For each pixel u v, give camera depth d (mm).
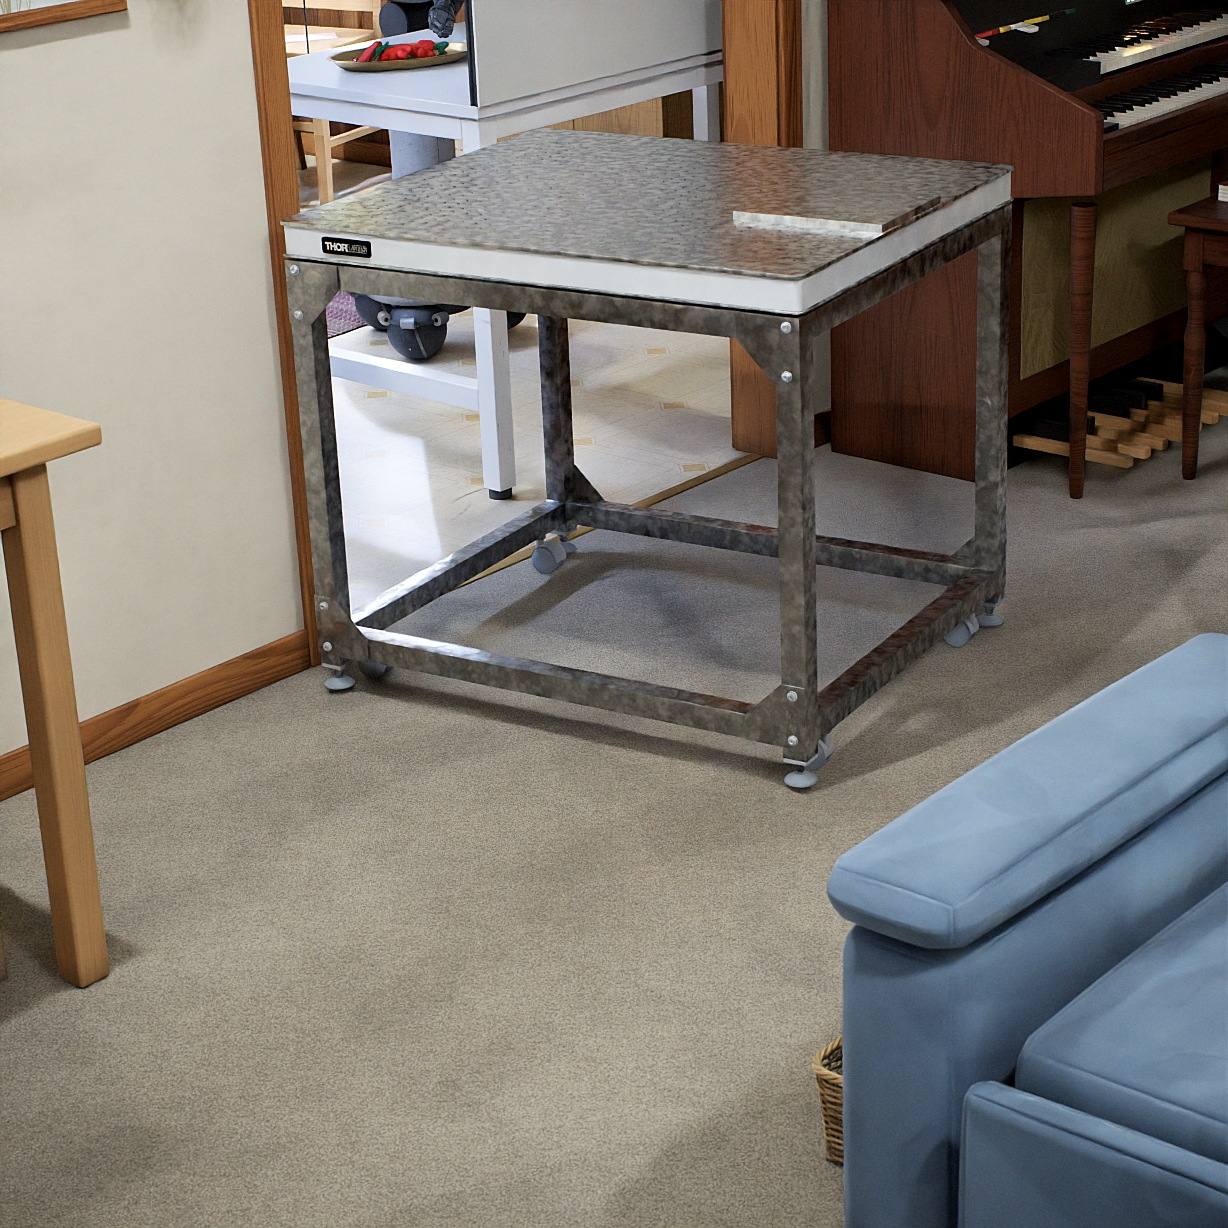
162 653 4214
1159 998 2375
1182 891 2619
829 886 2374
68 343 3941
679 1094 3174
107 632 4118
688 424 5631
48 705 3322
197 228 4082
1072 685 4262
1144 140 4919
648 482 5287
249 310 4198
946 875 2322
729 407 5731
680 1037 3296
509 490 5226
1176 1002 2365
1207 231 4962
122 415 4048
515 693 4323
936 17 4932
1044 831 2402
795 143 5161
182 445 4153
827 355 5423
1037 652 4394
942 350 5155
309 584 4408
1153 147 4949
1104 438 5199
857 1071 2429
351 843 3837
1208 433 5429
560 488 4843
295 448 4317
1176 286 5538
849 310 3783
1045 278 5136
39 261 3869
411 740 4166
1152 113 4995
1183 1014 2345
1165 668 2718
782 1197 2967
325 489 4205
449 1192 3002
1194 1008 2353
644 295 3765
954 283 5088
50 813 3387
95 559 4068
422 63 5304
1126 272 5368
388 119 5100
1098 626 4489
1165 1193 2178
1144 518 4975
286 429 4311
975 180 4125
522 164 4375
